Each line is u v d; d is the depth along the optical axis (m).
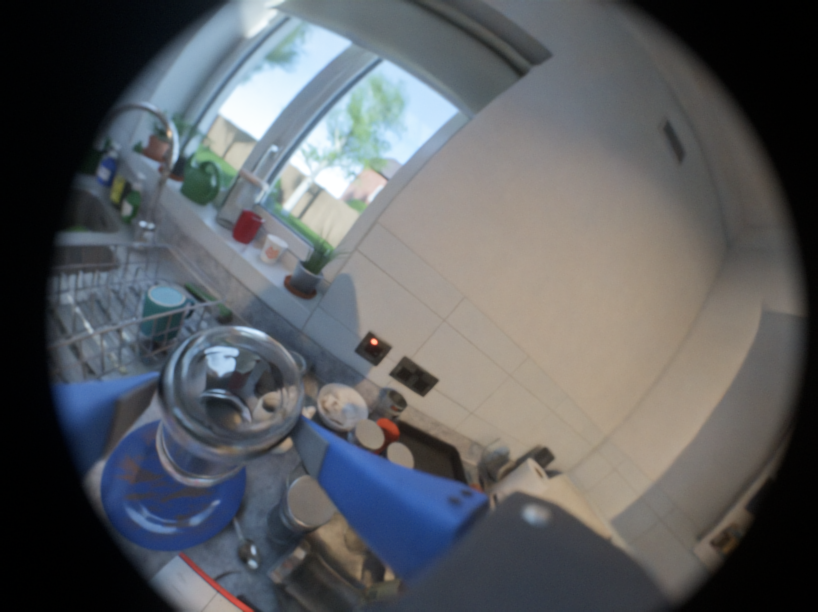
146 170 0.296
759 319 0.361
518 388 0.644
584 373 0.671
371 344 0.537
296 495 0.178
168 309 0.224
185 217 0.381
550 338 0.608
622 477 0.633
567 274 0.550
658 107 0.368
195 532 0.110
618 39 0.273
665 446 0.554
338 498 0.055
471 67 0.422
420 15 0.334
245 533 0.160
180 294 0.260
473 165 0.445
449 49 0.394
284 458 0.302
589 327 0.613
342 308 0.516
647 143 0.424
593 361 0.660
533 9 0.260
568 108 0.395
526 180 0.463
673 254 0.564
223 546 0.127
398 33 0.359
